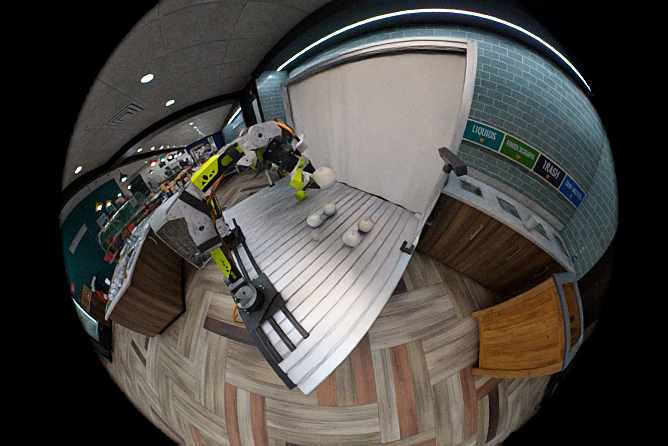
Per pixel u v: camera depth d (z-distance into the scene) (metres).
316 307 0.425
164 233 0.725
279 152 0.305
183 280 1.041
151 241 0.695
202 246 0.189
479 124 0.652
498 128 0.537
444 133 0.411
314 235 0.614
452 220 0.855
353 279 0.494
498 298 0.699
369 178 0.862
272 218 0.798
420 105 0.407
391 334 0.787
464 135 0.815
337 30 0.608
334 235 0.671
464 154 0.921
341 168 0.992
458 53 0.156
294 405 0.357
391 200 0.840
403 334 0.768
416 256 1.311
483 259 0.749
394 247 0.590
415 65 0.294
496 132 0.567
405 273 1.185
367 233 0.682
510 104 0.329
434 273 1.127
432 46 0.183
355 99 0.575
